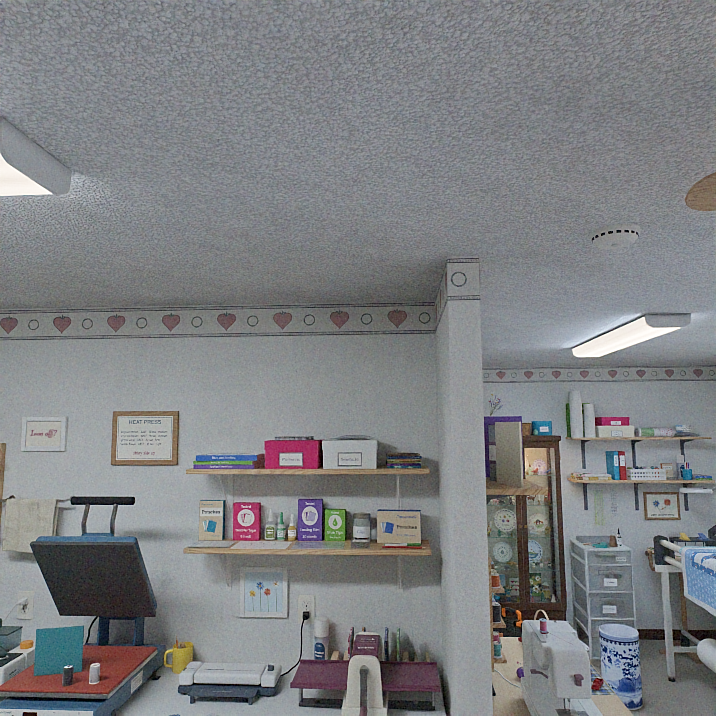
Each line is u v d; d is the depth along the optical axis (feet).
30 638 7.974
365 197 4.484
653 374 17.108
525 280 7.068
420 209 4.738
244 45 2.693
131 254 5.922
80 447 8.253
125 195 4.420
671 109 3.259
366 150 3.722
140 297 7.872
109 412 8.287
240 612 7.774
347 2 2.424
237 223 5.040
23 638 7.980
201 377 8.261
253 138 3.559
